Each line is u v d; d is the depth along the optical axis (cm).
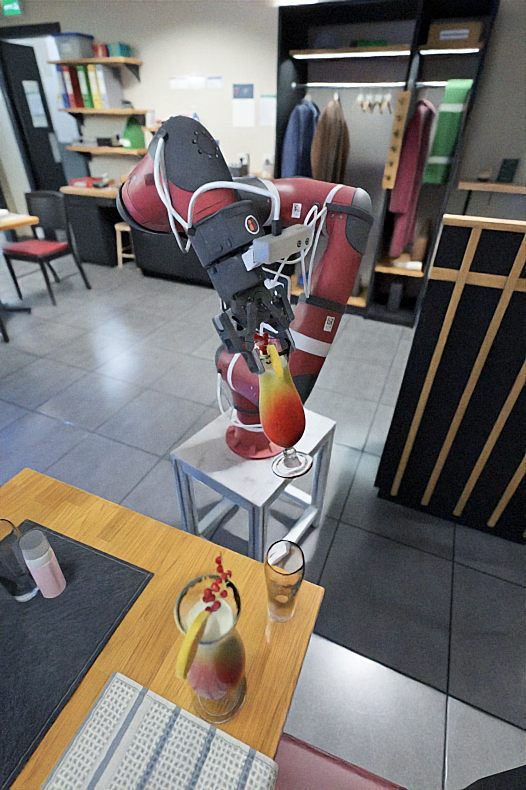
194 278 395.7
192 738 49.6
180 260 381.6
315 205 77.9
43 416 221.0
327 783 67.1
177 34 330.9
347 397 241.3
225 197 50.6
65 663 55.9
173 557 70.2
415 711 113.1
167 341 297.7
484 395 130.0
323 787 66.7
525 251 103.5
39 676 54.6
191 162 48.1
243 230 49.4
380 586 143.4
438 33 242.2
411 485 163.1
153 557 70.2
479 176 286.3
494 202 304.1
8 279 403.7
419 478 159.4
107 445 202.4
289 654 57.8
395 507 172.9
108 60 339.1
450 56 265.2
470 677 120.3
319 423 131.6
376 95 297.7
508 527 154.4
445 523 166.5
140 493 176.9
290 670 56.1
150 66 352.9
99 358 275.0
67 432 210.2
